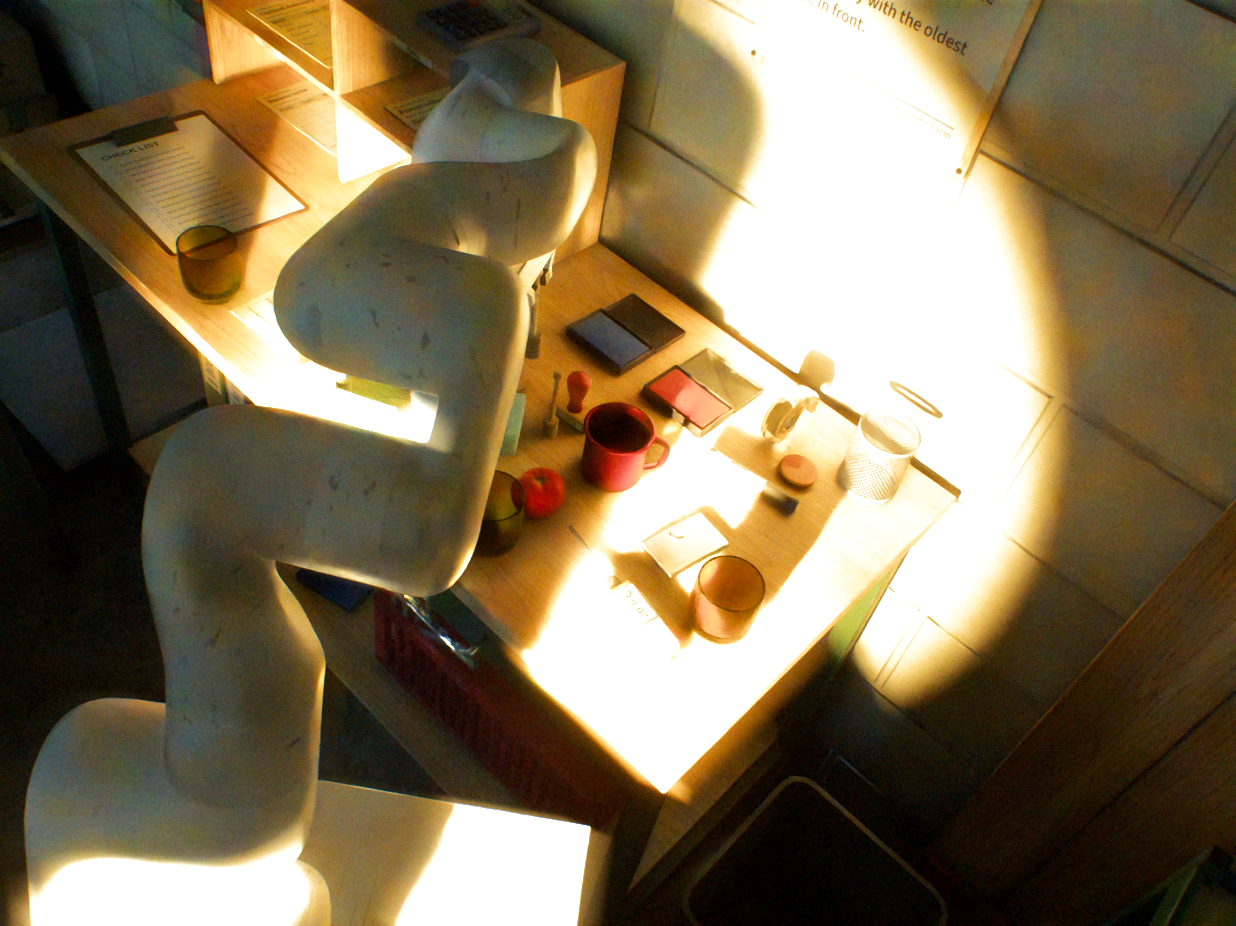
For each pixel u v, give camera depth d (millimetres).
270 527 568
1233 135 1017
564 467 1354
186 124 1709
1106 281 1168
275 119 1765
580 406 1390
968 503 1454
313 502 562
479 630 1277
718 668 1190
